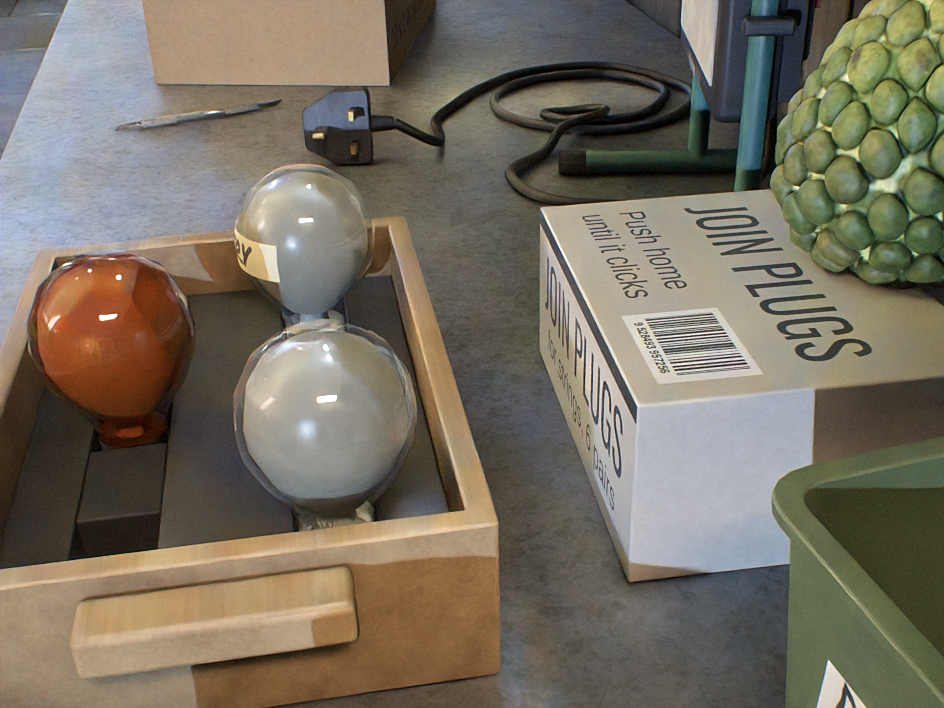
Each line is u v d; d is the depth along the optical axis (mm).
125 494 406
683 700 364
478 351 560
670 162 746
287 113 888
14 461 417
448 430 389
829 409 386
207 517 394
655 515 398
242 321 517
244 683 359
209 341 501
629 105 881
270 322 515
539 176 758
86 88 960
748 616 396
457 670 372
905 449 306
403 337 499
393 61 951
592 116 822
